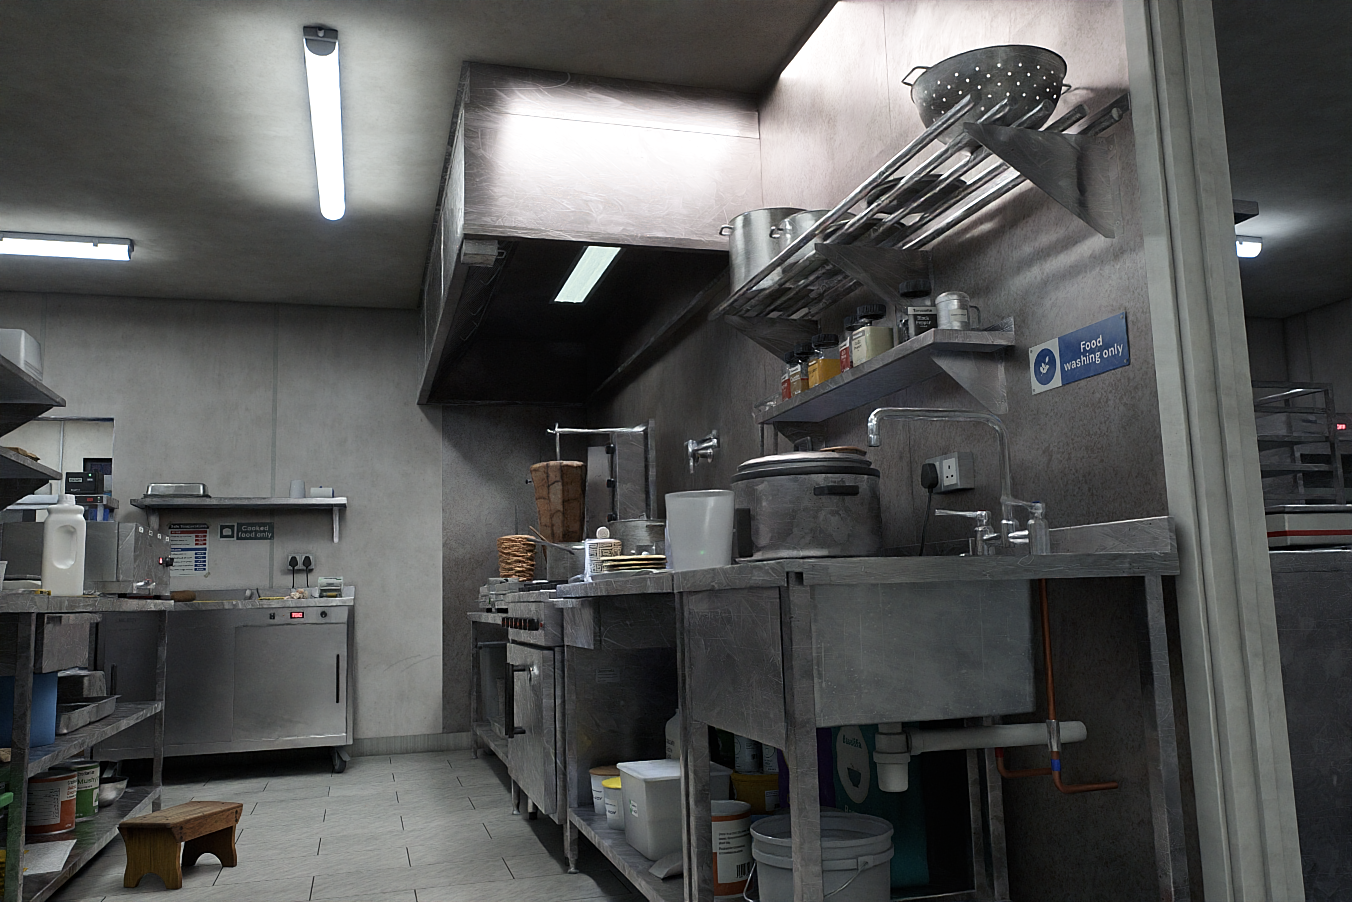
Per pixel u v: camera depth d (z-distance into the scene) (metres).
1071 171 2.005
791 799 1.605
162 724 4.263
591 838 3.026
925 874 2.340
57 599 2.698
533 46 3.489
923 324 2.473
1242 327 1.865
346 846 3.818
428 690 6.265
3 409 4.197
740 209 3.775
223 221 4.967
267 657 5.452
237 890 3.262
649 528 4.253
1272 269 6.254
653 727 3.535
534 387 6.638
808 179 3.414
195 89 3.706
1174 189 1.868
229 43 3.413
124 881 3.338
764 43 3.515
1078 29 2.125
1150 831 1.912
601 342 6.344
